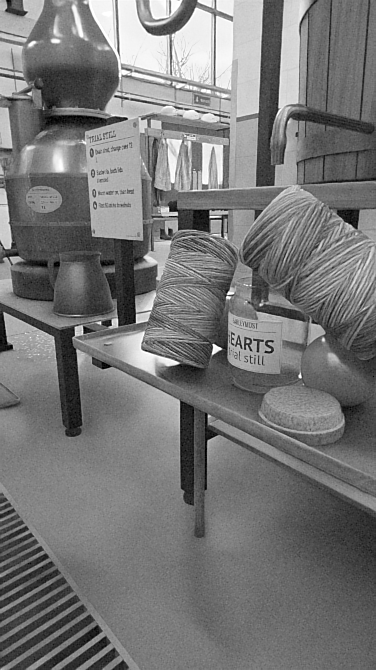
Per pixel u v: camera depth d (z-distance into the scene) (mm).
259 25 2591
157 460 1005
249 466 979
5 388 1378
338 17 521
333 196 500
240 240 3033
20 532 796
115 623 611
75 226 1249
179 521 809
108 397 1342
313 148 596
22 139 1253
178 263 473
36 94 1214
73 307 1105
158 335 467
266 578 683
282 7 1088
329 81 550
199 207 670
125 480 932
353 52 512
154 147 5641
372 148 516
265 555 728
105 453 1035
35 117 1252
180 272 469
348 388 383
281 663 556
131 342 621
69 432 1115
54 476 948
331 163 570
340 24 520
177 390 438
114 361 525
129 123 756
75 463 996
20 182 1251
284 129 404
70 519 816
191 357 465
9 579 701
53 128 1273
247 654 567
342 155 552
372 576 685
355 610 628
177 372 506
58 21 1206
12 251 1385
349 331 347
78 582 678
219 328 546
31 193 1238
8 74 5840
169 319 464
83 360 1671
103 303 1136
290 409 359
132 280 894
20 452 1042
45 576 693
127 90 7291
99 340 631
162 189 5655
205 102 8376
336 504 851
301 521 806
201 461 724
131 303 905
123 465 986
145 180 1367
